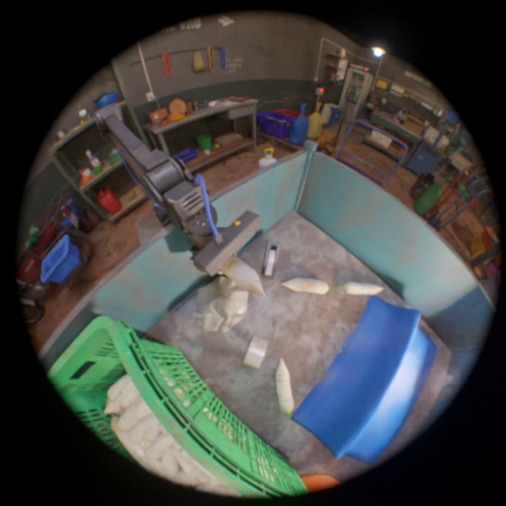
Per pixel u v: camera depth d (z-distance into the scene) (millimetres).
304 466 258
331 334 495
